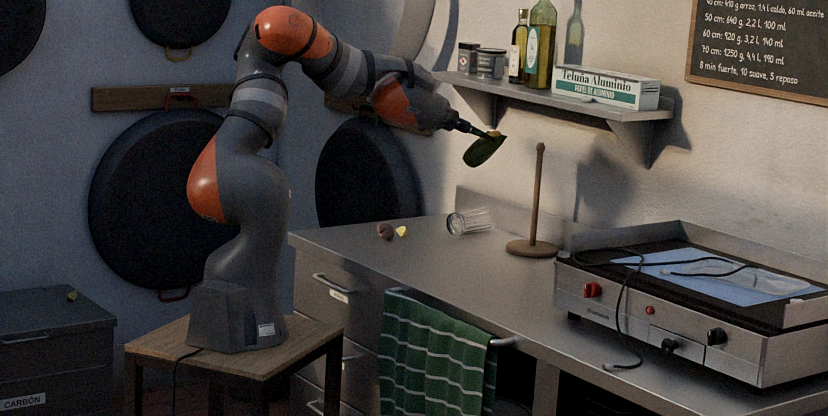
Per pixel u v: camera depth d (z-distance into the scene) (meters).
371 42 4.371
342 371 3.530
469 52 3.767
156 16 4.440
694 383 2.629
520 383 3.677
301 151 4.801
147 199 4.554
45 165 4.383
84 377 4.126
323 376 3.614
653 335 2.754
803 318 2.570
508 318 2.984
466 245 3.632
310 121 4.732
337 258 3.462
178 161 4.590
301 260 3.655
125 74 4.488
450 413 3.009
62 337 4.049
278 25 3.051
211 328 2.919
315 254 3.551
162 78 4.578
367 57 3.216
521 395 3.604
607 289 2.858
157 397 4.732
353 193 4.397
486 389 2.932
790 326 2.548
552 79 3.479
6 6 4.107
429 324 3.048
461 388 2.958
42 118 4.340
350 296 3.465
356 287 3.437
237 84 3.048
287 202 2.949
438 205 4.147
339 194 4.471
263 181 2.903
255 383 2.820
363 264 3.367
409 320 3.110
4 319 4.054
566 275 2.962
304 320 3.195
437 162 4.131
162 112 4.555
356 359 3.468
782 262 2.979
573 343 2.834
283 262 4.981
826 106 2.916
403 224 3.833
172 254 4.673
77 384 4.117
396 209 4.198
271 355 2.930
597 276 2.881
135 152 4.478
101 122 4.473
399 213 4.190
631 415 3.292
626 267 2.924
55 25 4.297
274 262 2.987
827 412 3.003
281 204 2.929
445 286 3.212
